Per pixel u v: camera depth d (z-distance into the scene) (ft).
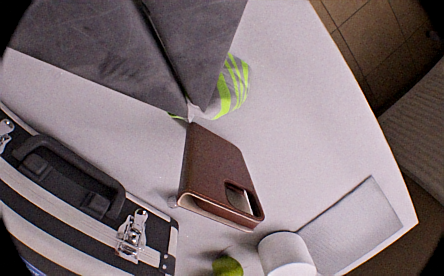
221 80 0.522
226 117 0.989
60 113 0.882
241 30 0.826
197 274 1.545
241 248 1.450
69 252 0.653
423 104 2.918
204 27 0.183
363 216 1.473
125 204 1.017
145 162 1.047
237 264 1.360
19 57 0.745
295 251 1.259
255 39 0.848
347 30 3.143
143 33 0.172
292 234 1.391
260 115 1.004
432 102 2.806
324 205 1.351
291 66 0.915
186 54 0.208
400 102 3.279
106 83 0.206
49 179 0.775
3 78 0.765
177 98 0.278
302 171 1.193
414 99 3.117
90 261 0.690
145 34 0.175
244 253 1.482
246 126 1.022
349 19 3.066
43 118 0.880
